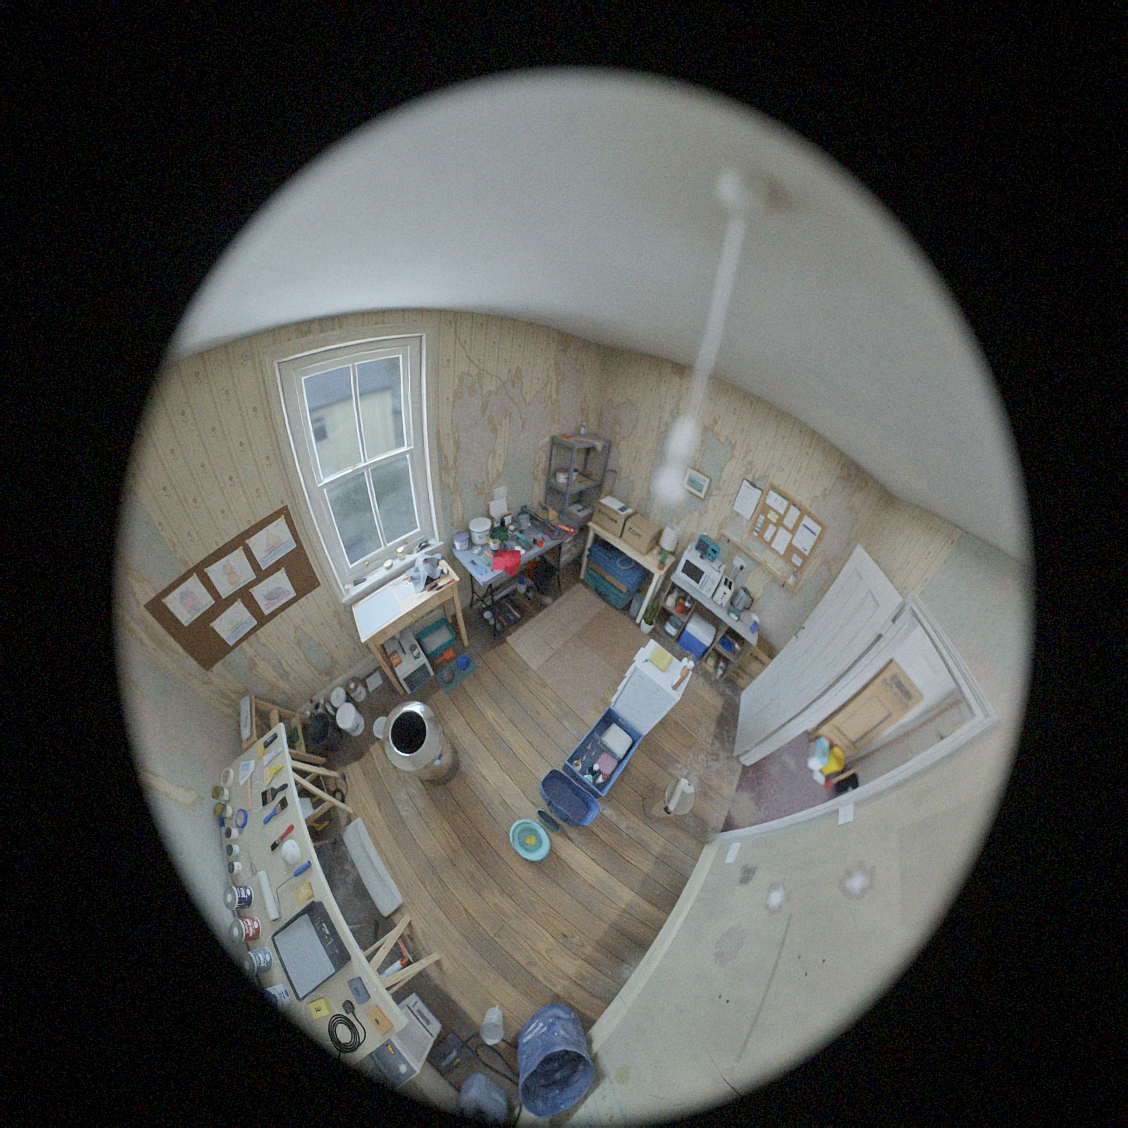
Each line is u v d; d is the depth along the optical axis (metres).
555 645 2.603
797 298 0.231
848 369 0.316
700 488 2.310
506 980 0.632
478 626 2.579
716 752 2.019
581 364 2.120
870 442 0.589
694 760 1.959
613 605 3.103
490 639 2.505
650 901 1.124
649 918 1.028
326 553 1.180
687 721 2.231
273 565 0.832
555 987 0.640
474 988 0.542
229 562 0.538
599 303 0.852
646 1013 0.403
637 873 1.283
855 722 1.572
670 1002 0.403
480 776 1.638
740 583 2.411
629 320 1.024
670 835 1.494
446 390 1.355
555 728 2.034
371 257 0.246
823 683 1.170
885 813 0.307
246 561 0.646
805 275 0.156
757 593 2.299
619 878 1.255
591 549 2.946
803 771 1.818
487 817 1.440
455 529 2.133
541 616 2.823
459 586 2.525
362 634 1.361
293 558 0.956
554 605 2.965
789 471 1.593
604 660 2.581
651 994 0.509
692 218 0.175
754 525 2.056
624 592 2.939
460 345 1.207
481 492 2.160
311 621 1.224
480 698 2.076
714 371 1.489
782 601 2.103
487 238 0.324
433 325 0.965
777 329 0.416
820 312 0.217
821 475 1.373
